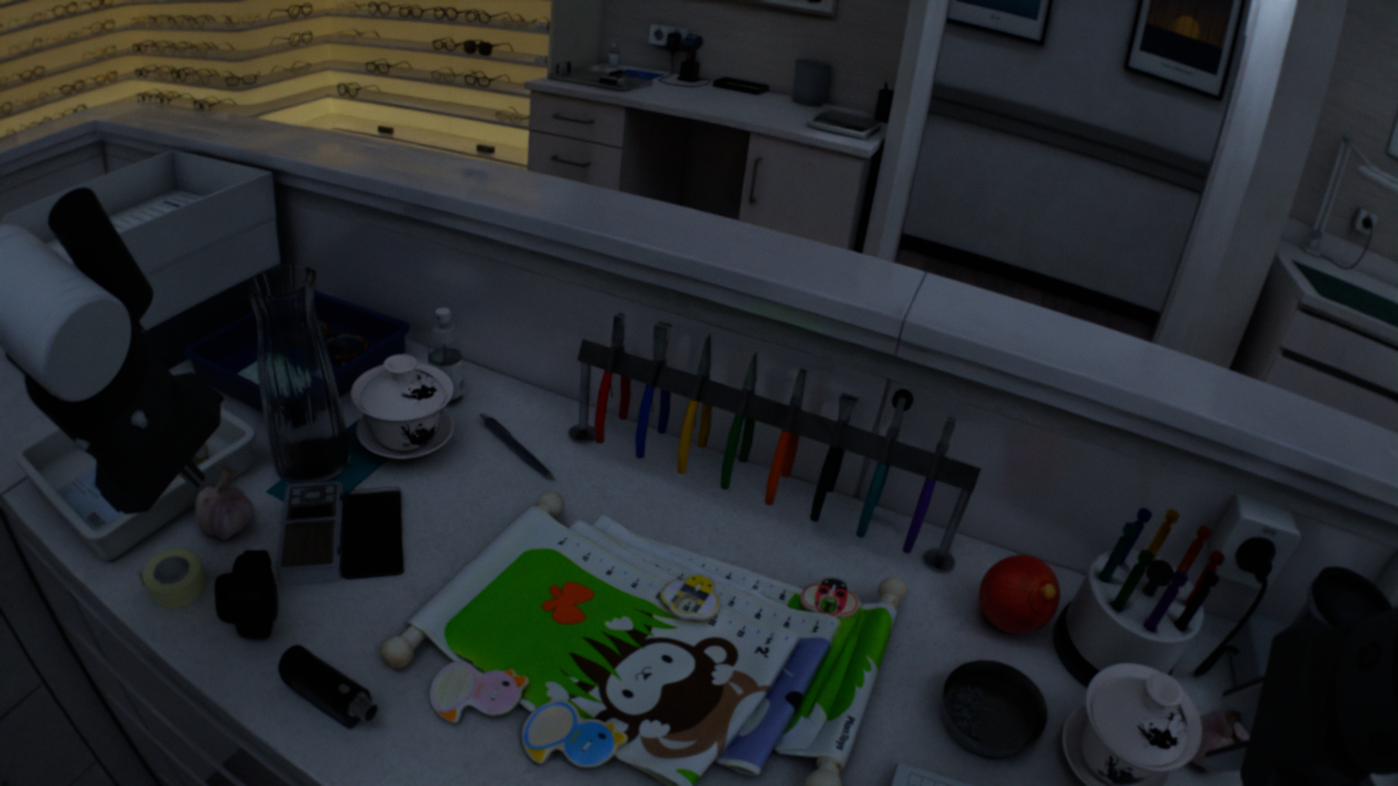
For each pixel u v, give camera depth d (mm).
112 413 413
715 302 777
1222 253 1936
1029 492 723
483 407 874
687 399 843
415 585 638
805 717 553
